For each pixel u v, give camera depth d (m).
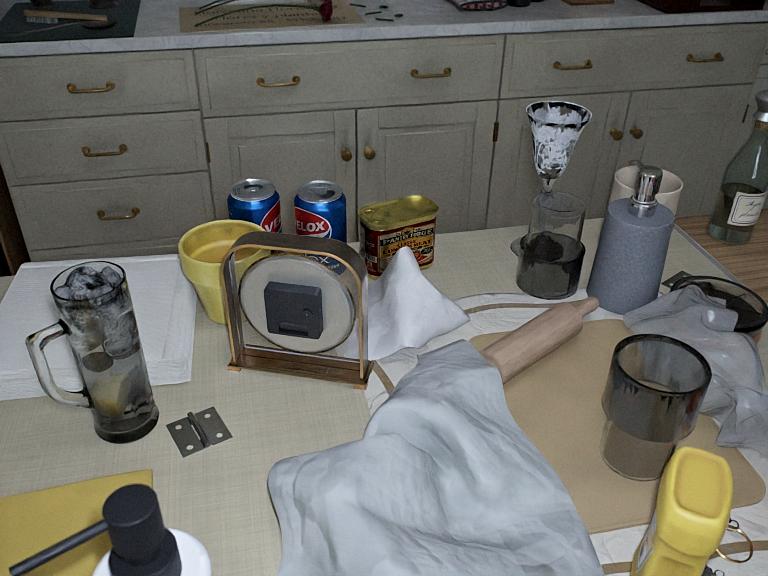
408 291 0.808
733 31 2.007
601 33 1.928
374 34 1.790
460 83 1.918
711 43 2.009
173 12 1.884
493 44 1.878
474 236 1.025
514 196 2.161
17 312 0.795
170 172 1.890
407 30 1.801
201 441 0.690
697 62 1.996
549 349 0.774
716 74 2.067
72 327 0.605
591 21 1.890
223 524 0.612
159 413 0.722
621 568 0.580
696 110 2.135
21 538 0.590
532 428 0.705
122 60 1.712
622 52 1.967
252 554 0.588
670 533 0.458
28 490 0.640
